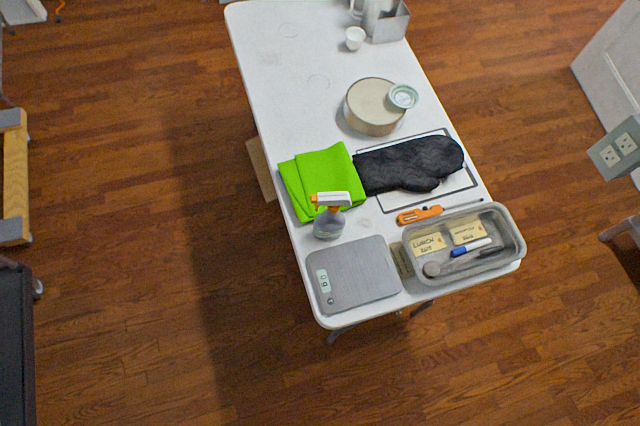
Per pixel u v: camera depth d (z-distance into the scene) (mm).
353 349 1705
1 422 1353
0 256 1440
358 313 1033
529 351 1754
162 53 2311
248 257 1840
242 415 1568
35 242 1793
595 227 2042
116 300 1715
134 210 1893
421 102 1342
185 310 1720
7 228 1652
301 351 1686
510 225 1104
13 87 2136
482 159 2165
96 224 1850
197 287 1765
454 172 1173
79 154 1996
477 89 2375
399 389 1651
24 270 1549
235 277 1796
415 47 2481
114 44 2314
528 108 2343
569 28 2670
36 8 2267
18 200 1739
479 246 1117
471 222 1158
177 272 1786
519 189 2103
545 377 1713
